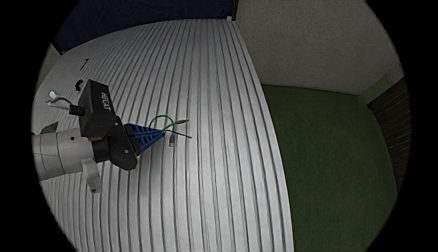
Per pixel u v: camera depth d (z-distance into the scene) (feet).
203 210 0.848
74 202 0.652
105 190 0.773
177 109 1.204
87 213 0.647
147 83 1.308
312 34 2.570
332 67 3.627
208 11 2.044
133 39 1.739
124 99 1.169
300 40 2.805
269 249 0.700
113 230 0.644
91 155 0.434
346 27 2.100
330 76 4.091
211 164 1.008
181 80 1.374
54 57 1.758
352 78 4.053
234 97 1.269
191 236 0.751
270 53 3.298
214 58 1.592
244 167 0.979
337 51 2.938
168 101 1.222
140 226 0.732
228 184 0.949
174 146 1.033
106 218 0.674
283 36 2.747
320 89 4.940
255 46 3.083
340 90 4.958
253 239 0.737
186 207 0.816
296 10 2.042
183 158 0.972
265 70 3.950
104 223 0.651
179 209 0.803
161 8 1.817
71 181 0.728
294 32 2.599
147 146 0.790
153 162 0.933
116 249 0.574
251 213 0.826
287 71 3.981
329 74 3.989
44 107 1.013
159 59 1.476
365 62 3.073
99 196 0.743
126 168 0.597
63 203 0.607
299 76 4.201
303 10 2.008
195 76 1.362
